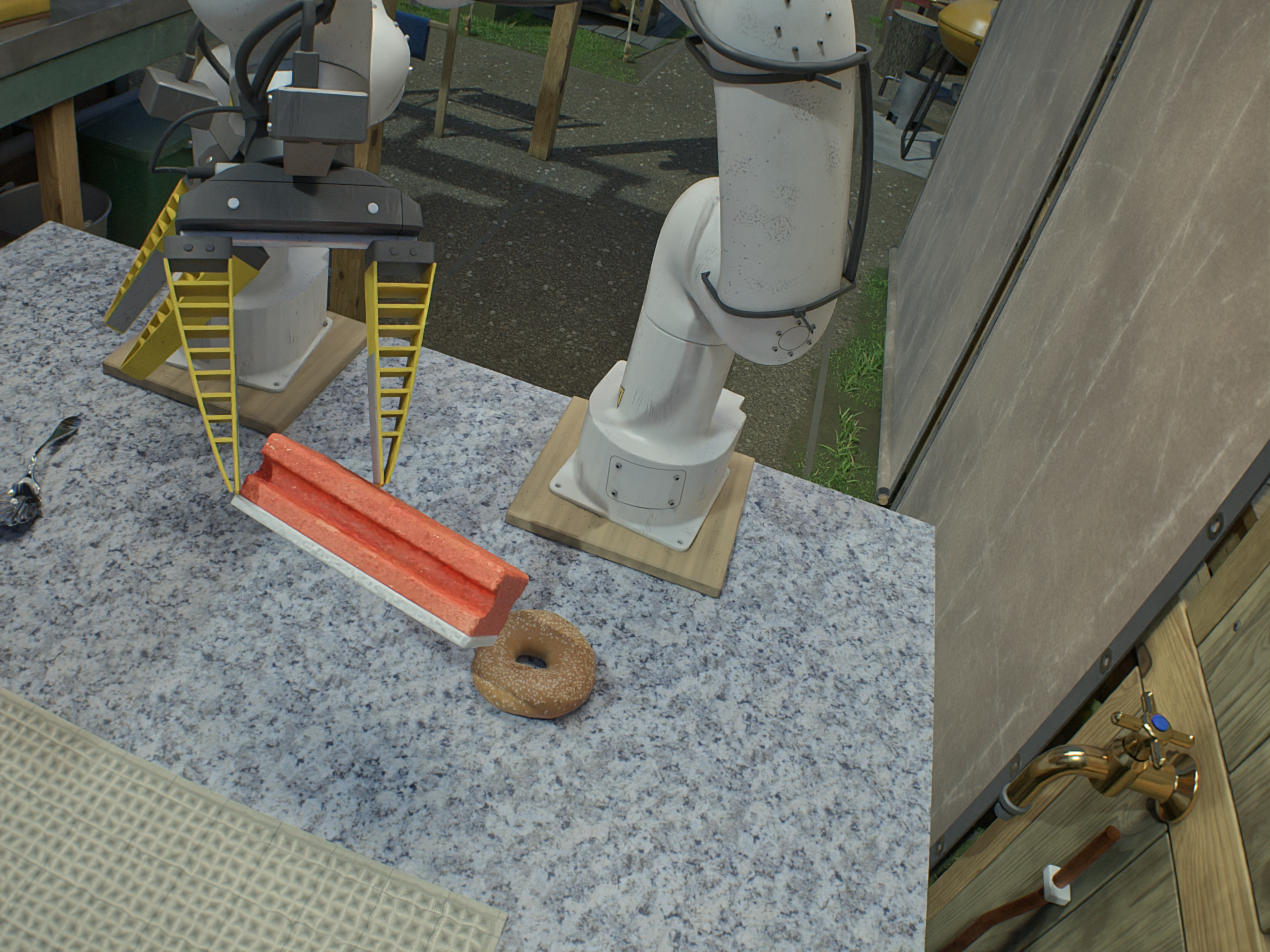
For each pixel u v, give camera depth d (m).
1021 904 0.787
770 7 0.437
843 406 2.518
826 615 0.773
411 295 0.521
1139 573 0.830
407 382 0.508
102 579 0.628
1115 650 0.823
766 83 0.460
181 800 0.520
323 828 0.534
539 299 2.576
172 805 0.516
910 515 1.769
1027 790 0.685
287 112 0.394
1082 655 0.888
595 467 0.765
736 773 0.634
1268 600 0.632
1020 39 2.131
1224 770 0.614
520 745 0.613
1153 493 0.854
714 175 3.605
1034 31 2.000
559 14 3.008
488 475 0.809
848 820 0.623
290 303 0.789
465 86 3.776
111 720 0.549
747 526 0.836
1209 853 0.592
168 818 0.510
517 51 4.308
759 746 0.656
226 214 0.454
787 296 0.555
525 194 3.078
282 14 0.399
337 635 0.644
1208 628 0.699
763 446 2.289
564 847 0.563
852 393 2.581
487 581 0.462
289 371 0.824
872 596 0.803
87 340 0.820
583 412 0.886
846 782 0.648
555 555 0.754
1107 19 1.456
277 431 0.776
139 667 0.583
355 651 0.638
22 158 1.723
